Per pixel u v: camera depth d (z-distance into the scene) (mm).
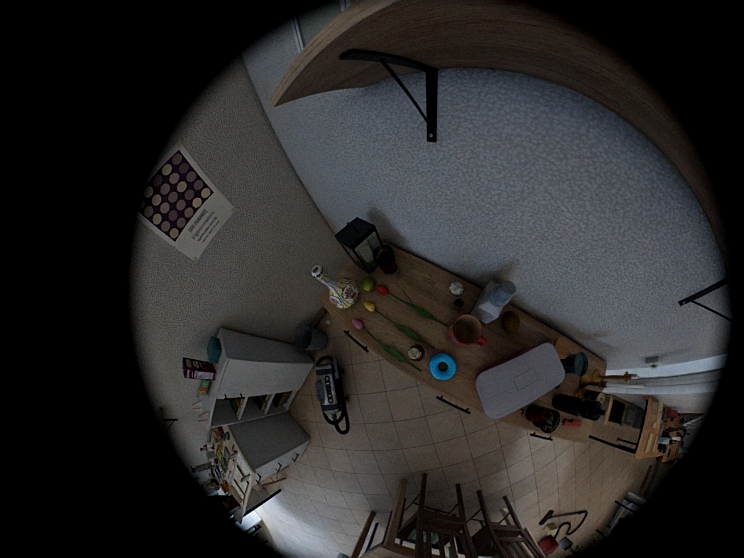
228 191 227
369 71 66
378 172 362
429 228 485
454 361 452
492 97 104
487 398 301
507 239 349
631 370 495
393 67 68
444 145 222
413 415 995
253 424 396
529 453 723
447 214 393
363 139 266
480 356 485
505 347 495
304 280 1016
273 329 827
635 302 172
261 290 654
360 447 808
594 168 102
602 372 386
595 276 239
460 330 525
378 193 448
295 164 466
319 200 715
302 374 962
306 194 691
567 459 564
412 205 429
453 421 967
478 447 830
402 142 248
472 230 394
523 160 174
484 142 183
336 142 293
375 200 490
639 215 84
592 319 334
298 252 859
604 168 89
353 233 481
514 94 85
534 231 281
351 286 519
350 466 683
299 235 805
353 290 521
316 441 760
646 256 105
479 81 86
